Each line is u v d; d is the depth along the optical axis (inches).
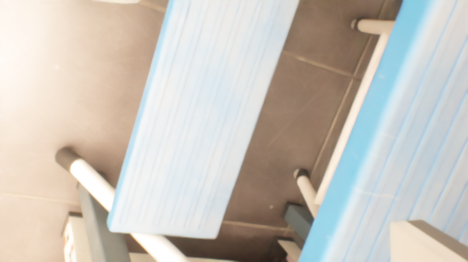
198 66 16.47
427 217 10.64
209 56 16.45
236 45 16.75
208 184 18.41
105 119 24.78
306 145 30.71
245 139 18.33
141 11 23.50
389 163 9.49
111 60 23.79
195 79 16.60
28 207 24.87
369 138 9.37
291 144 30.20
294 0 17.00
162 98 16.38
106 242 19.11
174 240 29.31
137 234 18.87
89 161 25.27
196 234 19.06
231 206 30.10
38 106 23.22
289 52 27.69
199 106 17.05
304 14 27.17
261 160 29.72
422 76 9.05
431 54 8.93
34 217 25.20
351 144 9.80
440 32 8.82
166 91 16.34
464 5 8.76
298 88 28.85
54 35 22.33
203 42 16.22
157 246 18.04
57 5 21.92
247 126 18.15
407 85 8.99
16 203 24.55
